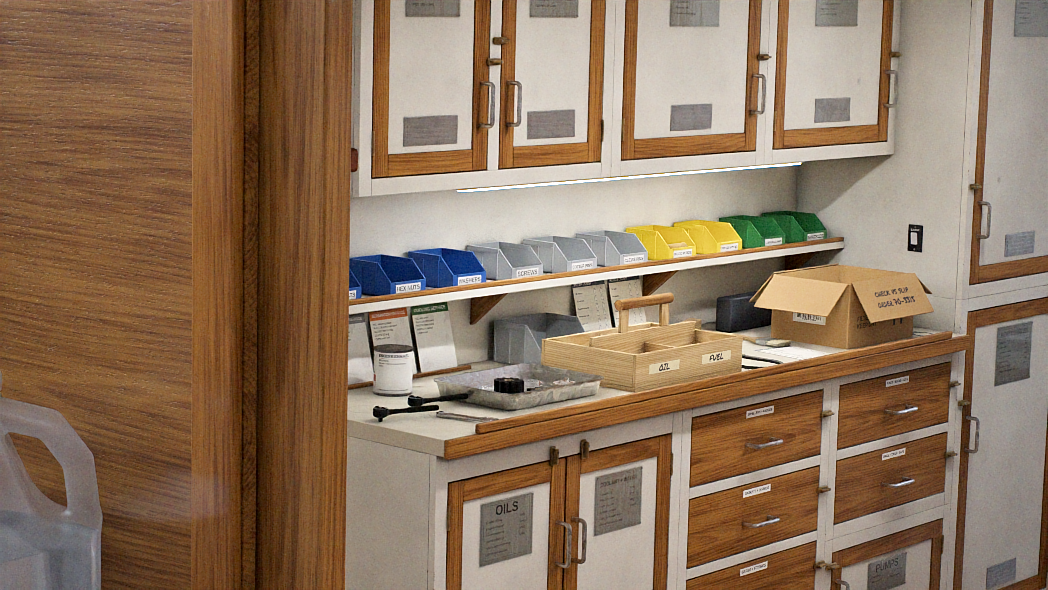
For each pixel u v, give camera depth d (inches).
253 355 65.36
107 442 69.92
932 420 227.33
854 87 226.09
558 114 191.49
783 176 239.39
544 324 210.84
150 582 69.09
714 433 198.73
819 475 212.62
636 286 221.63
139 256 67.99
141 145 67.43
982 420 235.47
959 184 227.96
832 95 223.24
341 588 65.44
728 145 210.64
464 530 175.00
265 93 64.39
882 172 234.03
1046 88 237.75
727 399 197.48
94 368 70.02
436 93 179.99
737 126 211.65
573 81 192.73
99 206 69.10
